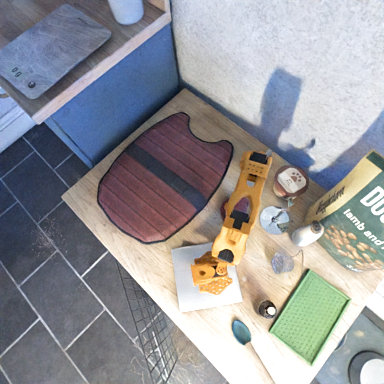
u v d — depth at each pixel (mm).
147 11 676
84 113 705
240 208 678
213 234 729
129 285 1287
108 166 825
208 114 867
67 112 661
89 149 813
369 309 1178
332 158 676
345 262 646
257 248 707
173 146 812
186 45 774
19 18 704
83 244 1375
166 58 800
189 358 1160
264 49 579
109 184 781
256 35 567
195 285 607
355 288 656
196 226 740
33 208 1466
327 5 422
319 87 548
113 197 767
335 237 606
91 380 1157
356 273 668
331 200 553
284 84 612
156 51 750
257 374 607
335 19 429
